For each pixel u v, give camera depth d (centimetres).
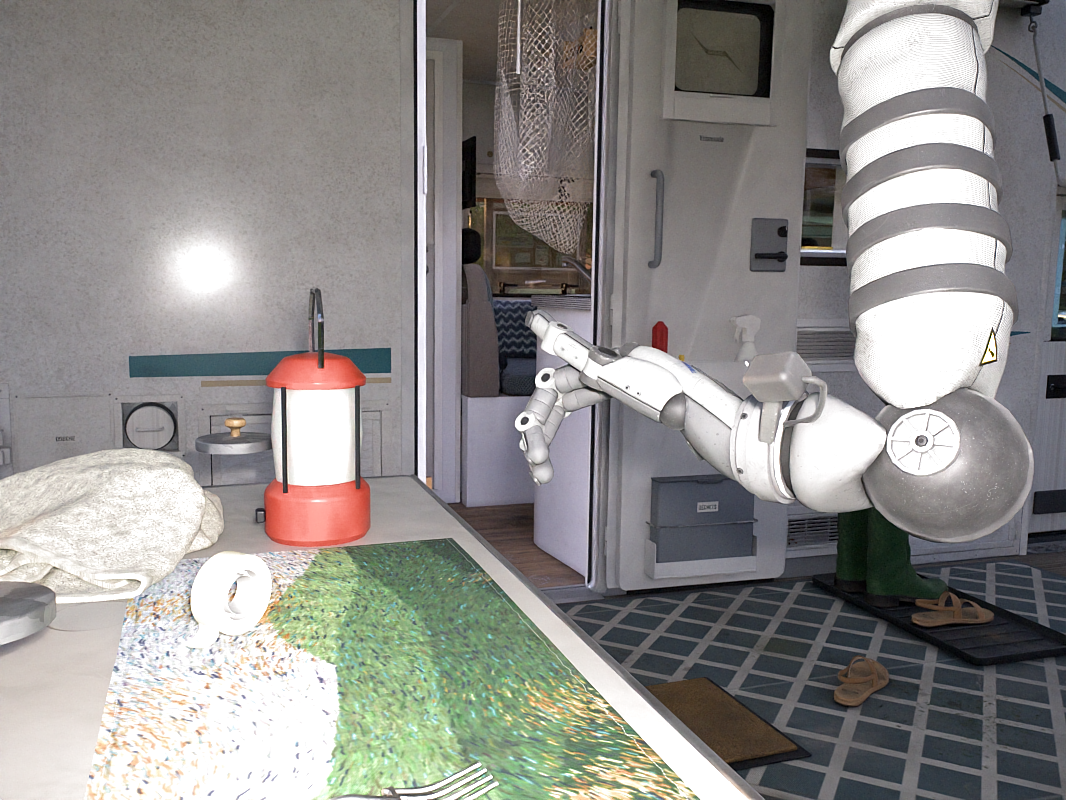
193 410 248.4
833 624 269.8
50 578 75.3
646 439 285.7
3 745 50.4
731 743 195.8
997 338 46.9
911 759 194.3
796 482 48.9
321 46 248.0
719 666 238.7
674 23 269.6
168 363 245.0
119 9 231.9
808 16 284.2
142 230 239.3
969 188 48.6
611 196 279.2
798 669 237.9
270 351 253.0
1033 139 327.7
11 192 229.1
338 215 254.5
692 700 215.4
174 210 241.1
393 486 113.3
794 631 263.7
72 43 229.5
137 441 242.8
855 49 54.6
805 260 303.7
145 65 235.1
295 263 252.3
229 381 250.4
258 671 59.5
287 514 87.0
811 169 457.4
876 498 46.8
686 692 219.6
